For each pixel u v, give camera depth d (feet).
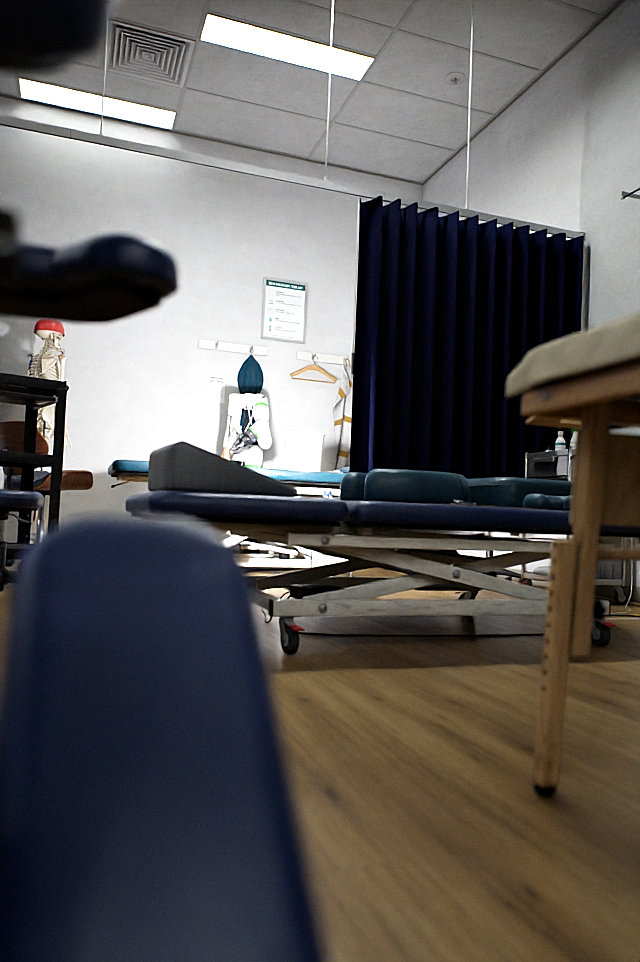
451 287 13.719
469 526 7.705
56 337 17.494
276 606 7.163
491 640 8.479
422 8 14.720
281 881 0.966
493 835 3.179
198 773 1.053
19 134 18.562
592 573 3.675
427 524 7.535
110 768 1.026
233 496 6.880
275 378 20.594
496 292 14.355
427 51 16.065
